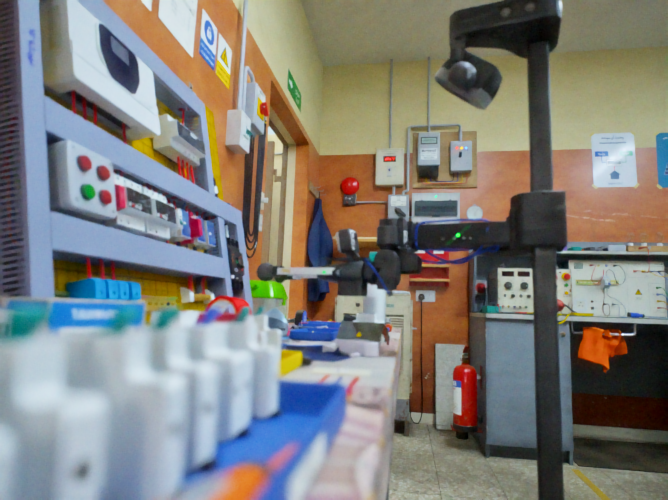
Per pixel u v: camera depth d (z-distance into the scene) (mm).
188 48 1450
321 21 3158
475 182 3386
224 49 1730
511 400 2530
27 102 665
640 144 3244
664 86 3271
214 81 1653
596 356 2468
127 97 919
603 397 3059
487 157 3414
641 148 3239
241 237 1499
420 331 3320
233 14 1823
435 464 2395
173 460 182
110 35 894
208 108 1577
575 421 3067
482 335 2700
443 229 879
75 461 134
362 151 3587
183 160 1223
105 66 858
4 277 638
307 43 3162
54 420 131
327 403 339
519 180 3351
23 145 647
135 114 938
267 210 3228
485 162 3412
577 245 3200
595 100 3339
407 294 3085
